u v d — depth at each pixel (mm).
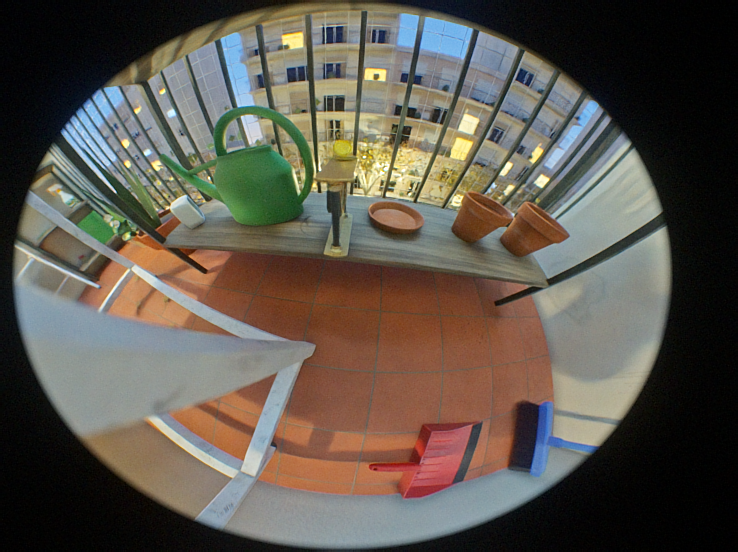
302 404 272
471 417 223
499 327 378
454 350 349
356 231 305
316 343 368
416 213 325
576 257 250
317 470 157
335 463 172
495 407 226
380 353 355
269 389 288
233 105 175
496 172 266
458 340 366
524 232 234
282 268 505
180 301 280
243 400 261
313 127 256
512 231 270
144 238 331
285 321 400
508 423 181
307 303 435
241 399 262
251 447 124
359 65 105
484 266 262
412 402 273
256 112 122
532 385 236
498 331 370
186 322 369
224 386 56
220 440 176
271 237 292
